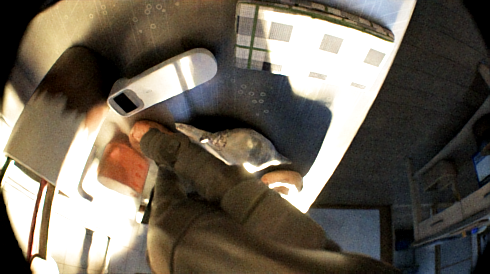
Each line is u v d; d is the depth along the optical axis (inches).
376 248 107.20
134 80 8.07
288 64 7.46
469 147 46.66
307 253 2.41
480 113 34.56
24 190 9.39
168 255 2.66
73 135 7.15
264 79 9.35
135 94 8.53
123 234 24.91
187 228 2.74
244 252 2.43
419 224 57.27
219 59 8.65
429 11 28.00
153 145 4.34
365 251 107.08
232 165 3.70
